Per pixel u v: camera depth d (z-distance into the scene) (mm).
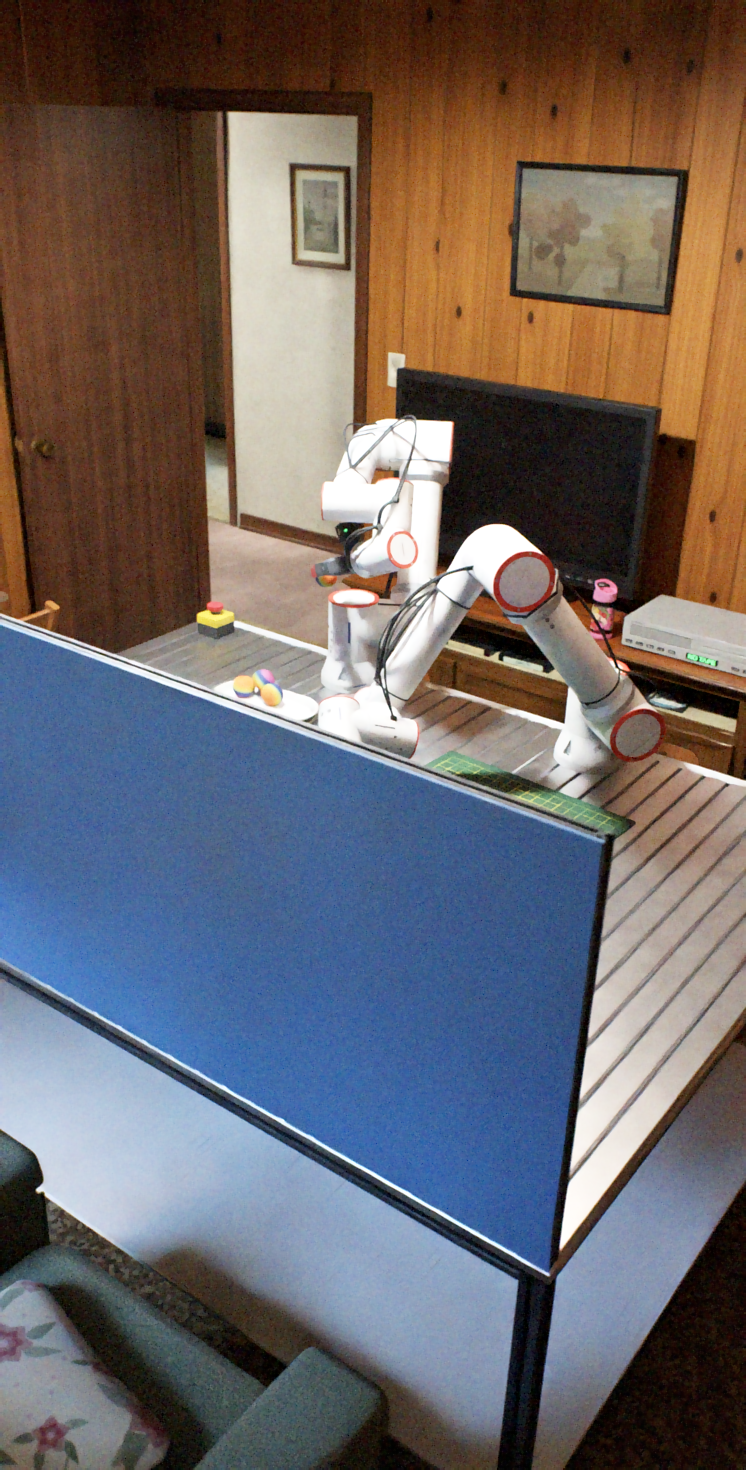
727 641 3627
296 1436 1488
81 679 1594
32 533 4616
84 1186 2347
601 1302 2148
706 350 3771
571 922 1259
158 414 4969
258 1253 2221
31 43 4270
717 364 3767
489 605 4110
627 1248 2252
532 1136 1410
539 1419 1953
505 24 3766
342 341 5926
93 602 4969
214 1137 2467
